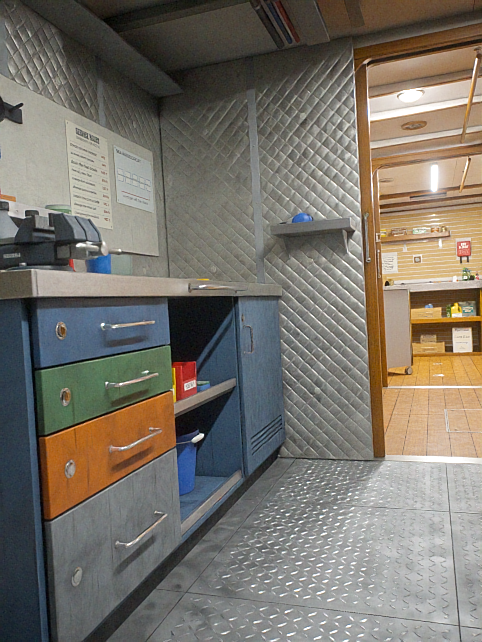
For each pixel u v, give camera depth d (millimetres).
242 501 2310
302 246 2833
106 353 1349
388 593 1535
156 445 1567
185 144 3008
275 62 2834
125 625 1452
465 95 3636
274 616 1453
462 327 7355
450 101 3698
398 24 2638
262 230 2893
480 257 7670
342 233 2651
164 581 1672
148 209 2845
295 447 2892
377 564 1702
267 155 2869
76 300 1245
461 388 4756
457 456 2786
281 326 2886
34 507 1119
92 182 2381
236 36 2659
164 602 1553
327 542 1875
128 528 1409
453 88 3499
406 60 3042
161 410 1604
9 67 1967
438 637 1329
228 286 1949
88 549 1248
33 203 2025
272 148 2859
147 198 2841
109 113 2572
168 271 3073
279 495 2356
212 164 2965
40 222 1204
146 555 1489
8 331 1118
